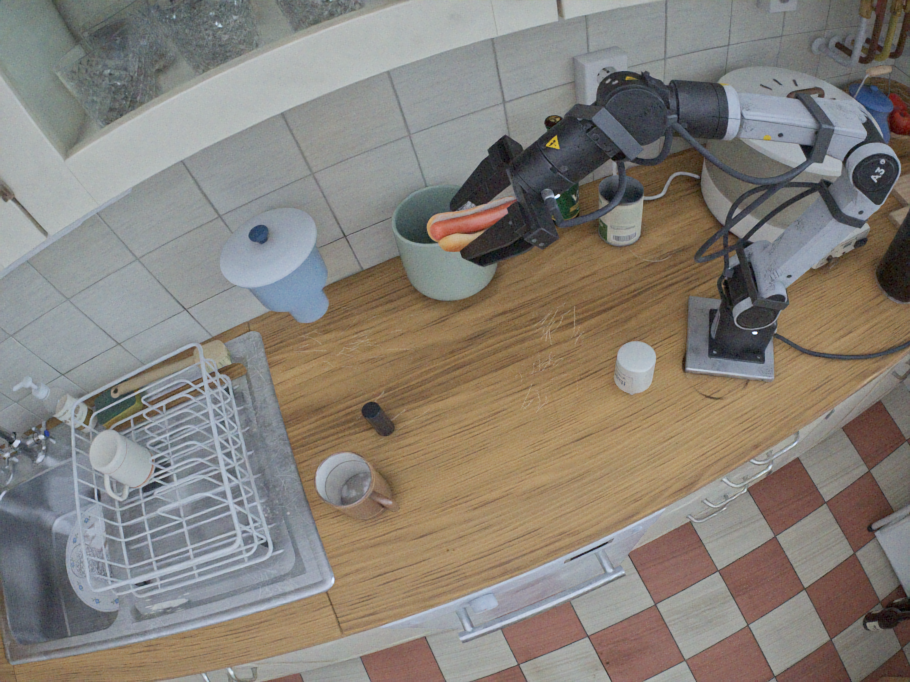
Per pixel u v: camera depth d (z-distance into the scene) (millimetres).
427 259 814
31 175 319
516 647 1372
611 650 1319
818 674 1124
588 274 915
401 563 718
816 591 1266
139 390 861
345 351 916
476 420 814
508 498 744
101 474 806
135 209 709
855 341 759
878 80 989
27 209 338
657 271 896
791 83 765
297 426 857
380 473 794
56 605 881
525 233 510
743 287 671
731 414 745
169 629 696
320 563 730
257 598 712
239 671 960
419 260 822
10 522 884
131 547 787
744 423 734
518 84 792
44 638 781
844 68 973
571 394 809
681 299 860
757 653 1215
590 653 1326
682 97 431
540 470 757
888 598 1180
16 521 904
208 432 884
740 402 752
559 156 488
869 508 1349
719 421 744
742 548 1395
